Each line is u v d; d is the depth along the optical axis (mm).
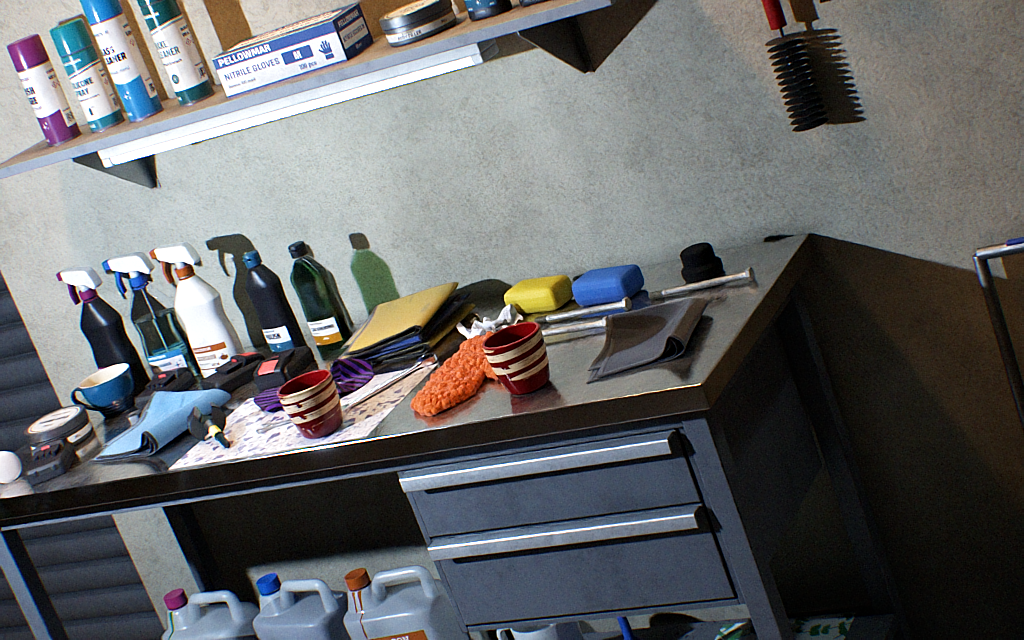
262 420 3138
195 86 3249
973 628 3246
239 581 3897
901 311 3051
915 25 2844
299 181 3415
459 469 2853
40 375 4148
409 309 3267
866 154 2963
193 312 3444
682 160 3094
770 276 2915
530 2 2925
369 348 3203
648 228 3172
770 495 2921
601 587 2866
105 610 4382
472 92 3197
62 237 3697
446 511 2924
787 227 3070
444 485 2870
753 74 2982
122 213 3610
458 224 3318
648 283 3099
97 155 3419
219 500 3823
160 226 3586
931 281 3009
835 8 2883
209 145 3461
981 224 2935
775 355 3035
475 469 2836
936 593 3246
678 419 2683
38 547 4389
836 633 3212
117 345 3559
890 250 3015
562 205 3219
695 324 2778
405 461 2912
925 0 2821
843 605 3332
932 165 2927
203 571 3820
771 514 2912
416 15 2979
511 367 2776
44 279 3762
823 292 3093
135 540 3968
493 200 3269
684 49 3011
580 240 3234
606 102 3105
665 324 2840
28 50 3349
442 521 2935
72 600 4419
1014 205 2900
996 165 2885
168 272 3462
